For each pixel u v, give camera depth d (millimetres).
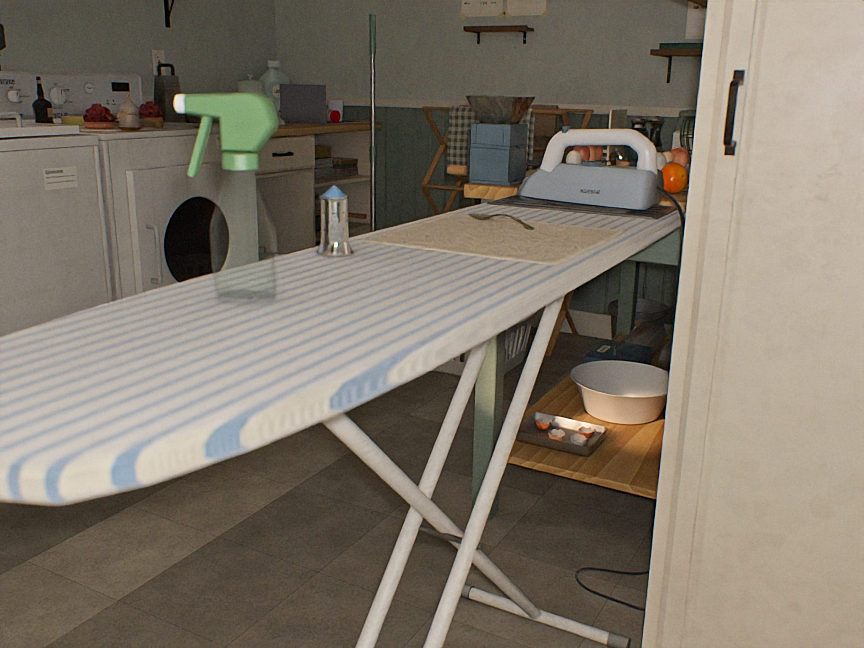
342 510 2184
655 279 3542
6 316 2312
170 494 2251
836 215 1145
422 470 2418
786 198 1171
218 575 1888
